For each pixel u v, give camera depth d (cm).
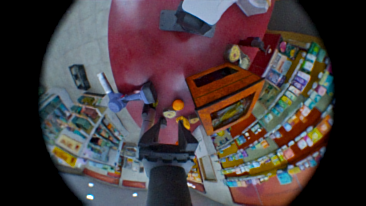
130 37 17.0
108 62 83.9
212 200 118.2
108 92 22.7
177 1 12.6
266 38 64.8
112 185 167.8
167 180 5.4
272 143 66.5
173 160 7.4
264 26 17.1
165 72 28.5
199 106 17.0
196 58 26.9
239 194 69.6
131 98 26.4
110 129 130.9
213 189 143.0
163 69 27.5
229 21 17.9
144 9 12.3
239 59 27.9
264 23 16.0
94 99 99.7
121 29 14.2
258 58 87.8
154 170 6.7
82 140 48.0
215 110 18.0
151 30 17.6
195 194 193.6
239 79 18.6
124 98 25.2
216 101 16.1
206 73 28.8
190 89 24.0
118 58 20.0
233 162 128.1
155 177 5.7
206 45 24.0
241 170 89.0
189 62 27.6
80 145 40.7
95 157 76.2
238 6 13.2
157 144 8.4
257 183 47.7
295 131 37.4
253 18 15.6
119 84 26.6
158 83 30.9
